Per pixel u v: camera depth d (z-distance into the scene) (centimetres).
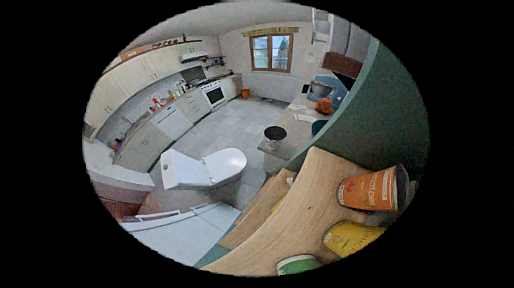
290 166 35.5
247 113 198.0
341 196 8.3
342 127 9.7
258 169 117.9
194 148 143.8
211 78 174.8
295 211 9.2
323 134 13.0
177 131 144.9
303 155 22.4
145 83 54.6
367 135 7.5
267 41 86.6
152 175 102.1
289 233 6.3
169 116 115.9
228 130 167.0
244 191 98.4
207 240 14.4
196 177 58.9
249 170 117.5
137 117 82.7
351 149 11.4
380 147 6.6
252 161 126.0
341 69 5.4
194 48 70.3
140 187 57.7
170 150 50.7
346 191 7.9
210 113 208.4
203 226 26.1
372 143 7.5
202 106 170.8
